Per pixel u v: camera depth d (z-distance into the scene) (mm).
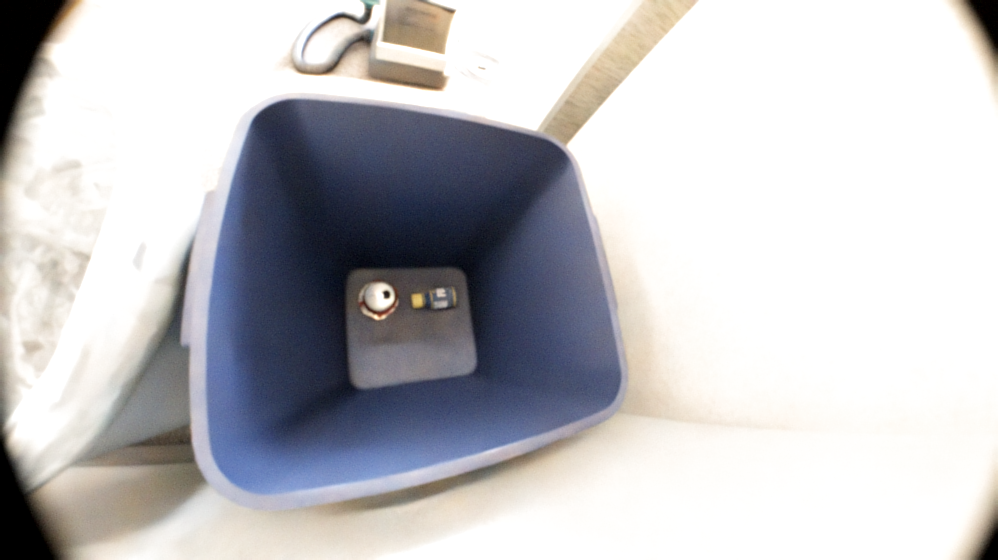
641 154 306
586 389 258
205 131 385
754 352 202
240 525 130
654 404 305
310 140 201
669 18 255
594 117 373
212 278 113
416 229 401
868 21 88
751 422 200
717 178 225
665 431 255
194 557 87
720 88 205
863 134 113
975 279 66
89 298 62
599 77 353
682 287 272
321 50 559
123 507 107
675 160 265
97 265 65
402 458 156
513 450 169
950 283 78
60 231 117
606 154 360
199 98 384
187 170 124
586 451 253
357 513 169
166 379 126
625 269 346
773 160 176
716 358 236
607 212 369
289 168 207
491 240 458
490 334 485
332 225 331
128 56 292
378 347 469
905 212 98
